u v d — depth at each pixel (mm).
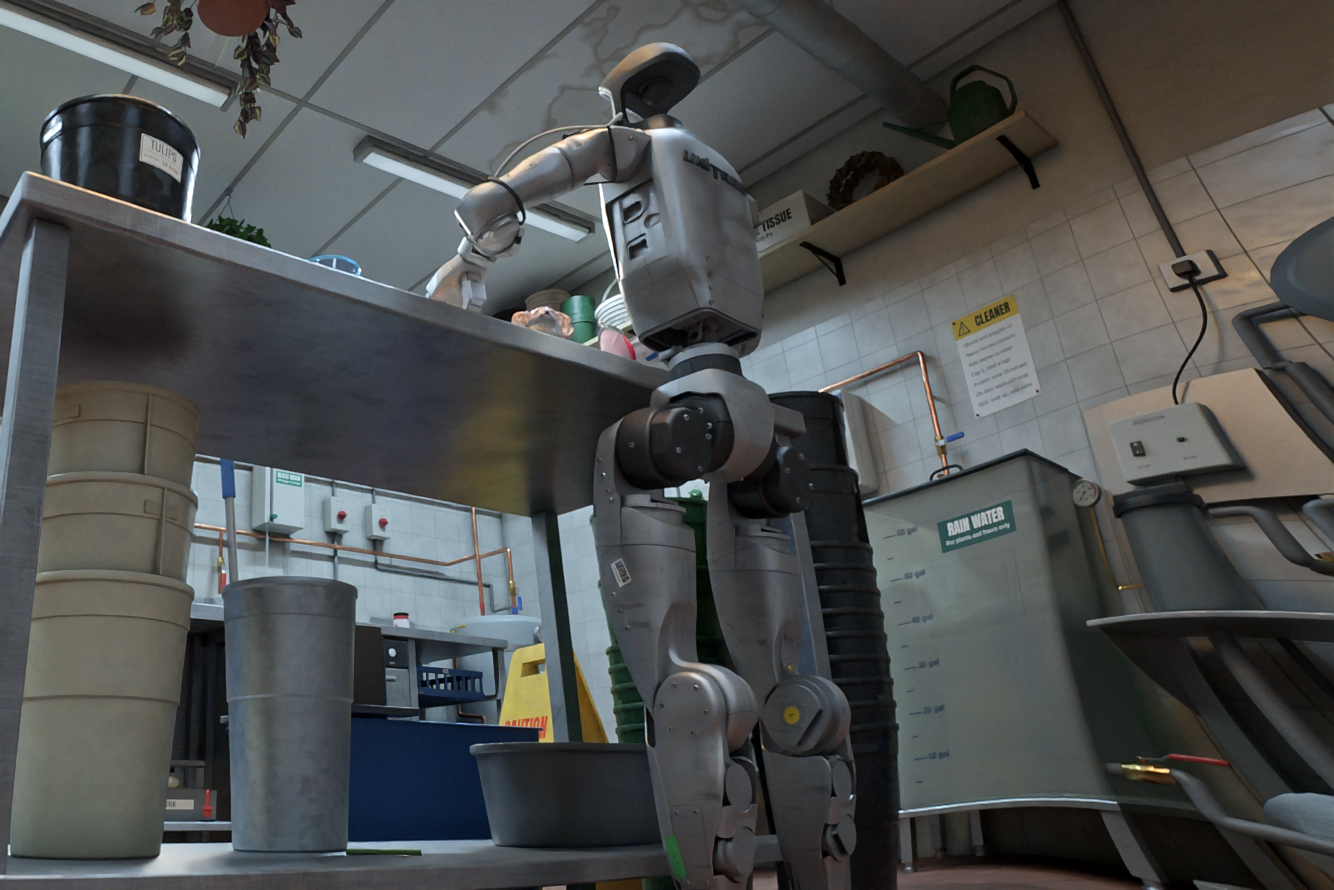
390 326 1201
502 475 1749
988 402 3025
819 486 1604
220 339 1238
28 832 1008
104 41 3291
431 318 1198
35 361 930
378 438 1575
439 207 4264
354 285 1150
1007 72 3082
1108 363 2664
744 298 1250
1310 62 2529
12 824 1037
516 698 2262
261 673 1251
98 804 1004
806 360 3709
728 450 1160
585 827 1316
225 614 1333
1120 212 2700
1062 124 2890
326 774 1219
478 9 3207
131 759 1033
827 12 2914
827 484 1605
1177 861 2383
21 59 3439
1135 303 2626
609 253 4619
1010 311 2991
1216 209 2537
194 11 3225
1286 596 2317
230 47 3376
